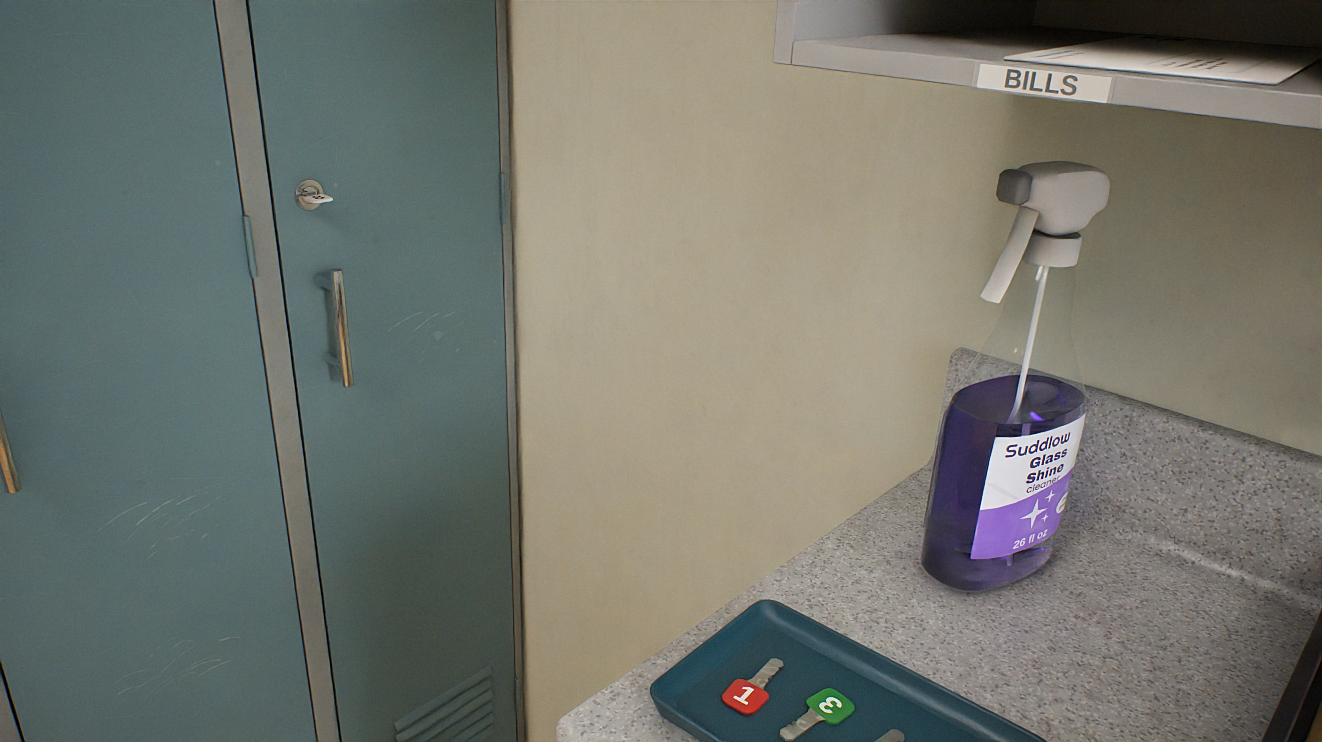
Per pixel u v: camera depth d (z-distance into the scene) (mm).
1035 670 578
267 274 929
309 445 1022
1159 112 646
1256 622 628
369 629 1163
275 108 886
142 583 929
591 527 1216
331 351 1008
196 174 852
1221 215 637
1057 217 560
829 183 837
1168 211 659
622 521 1169
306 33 887
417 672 1246
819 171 841
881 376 855
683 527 1095
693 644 588
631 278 1041
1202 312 661
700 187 939
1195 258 655
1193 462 671
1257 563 661
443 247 1075
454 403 1155
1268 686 572
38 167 760
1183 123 638
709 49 886
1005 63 411
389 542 1145
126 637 934
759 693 542
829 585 649
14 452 809
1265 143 609
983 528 619
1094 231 696
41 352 802
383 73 957
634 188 1001
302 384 994
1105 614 630
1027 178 539
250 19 848
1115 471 711
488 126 1071
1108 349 712
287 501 1023
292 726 1120
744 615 592
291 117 900
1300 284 617
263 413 971
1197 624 624
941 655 587
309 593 1080
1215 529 674
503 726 1414
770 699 541
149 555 926
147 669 960
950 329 796
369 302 1024
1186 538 689
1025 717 541
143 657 953
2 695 862
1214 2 601
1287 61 448
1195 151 637
